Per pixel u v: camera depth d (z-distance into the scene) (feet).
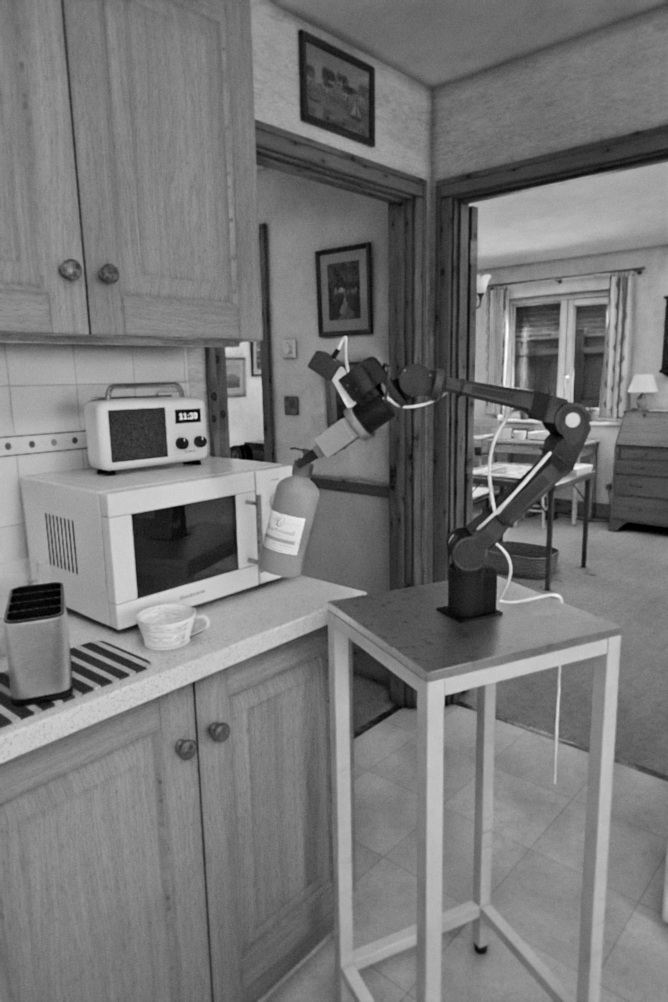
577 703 9.196
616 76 6.637
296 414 10.286
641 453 18.115
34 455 4.899
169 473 4.632
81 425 5.144
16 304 3.707
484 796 5.006
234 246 4.781
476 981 5.036
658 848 6.394
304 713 4.596
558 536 18.480
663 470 17.804
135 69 4.083
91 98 3.897
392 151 7.581
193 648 3.843
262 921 4.503
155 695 3.513
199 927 4.077
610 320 19.153
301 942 5.175
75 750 3.329
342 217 9.171
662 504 17.947
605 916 5.612
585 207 13.942
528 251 18.916
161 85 4.223
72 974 3.458
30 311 3.767
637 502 18.374
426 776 3.336
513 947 4.838
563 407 3.668
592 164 6.868
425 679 3.256
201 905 4.070
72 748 3.316
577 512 21.037
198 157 4.479
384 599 4.292
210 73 4.480
